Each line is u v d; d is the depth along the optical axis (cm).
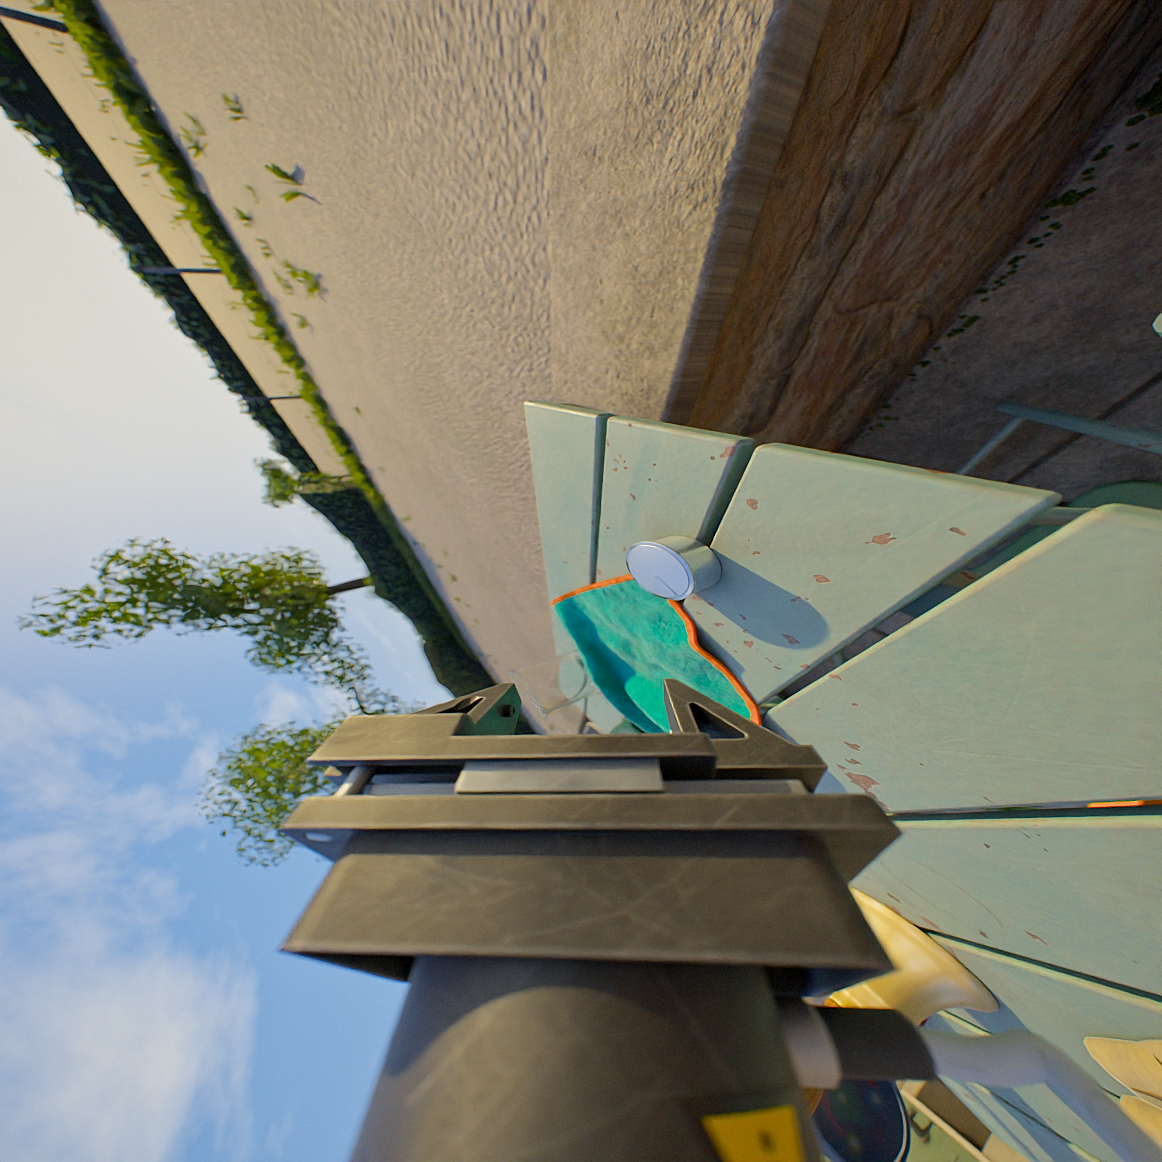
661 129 27.5
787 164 28.7
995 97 31.1
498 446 198.0
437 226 131.9
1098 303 43.2
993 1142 134.2
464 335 160.1
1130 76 35.1
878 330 50.5
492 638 749.0
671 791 7.5
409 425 314.5
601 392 47.8
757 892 5.4
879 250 39.6
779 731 22.4
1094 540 8.4
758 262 34.3
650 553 18.6
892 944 22.9
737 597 18.6
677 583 18.3
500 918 5.4
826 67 24.8
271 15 137.3
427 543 690.8
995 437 52.0
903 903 22.6
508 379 152.8
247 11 148.2
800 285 38.5
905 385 60.0
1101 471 49.8
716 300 33.1
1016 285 46.8
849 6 22.9
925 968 21.8
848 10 23.0
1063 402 49.1
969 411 56.1
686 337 35.2
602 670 37.7
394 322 212.3
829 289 40.9
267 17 140.0
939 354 55.2
